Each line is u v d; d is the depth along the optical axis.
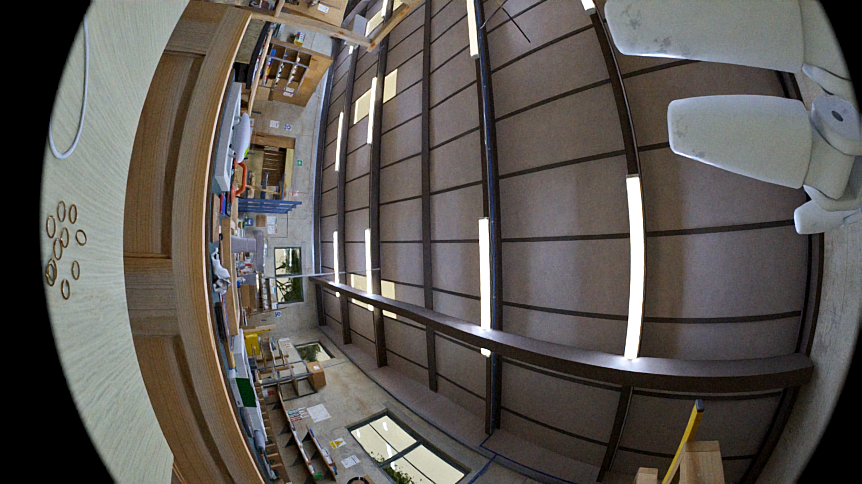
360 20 4.264
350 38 2.087
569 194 2.271
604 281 1.977
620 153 1.869
